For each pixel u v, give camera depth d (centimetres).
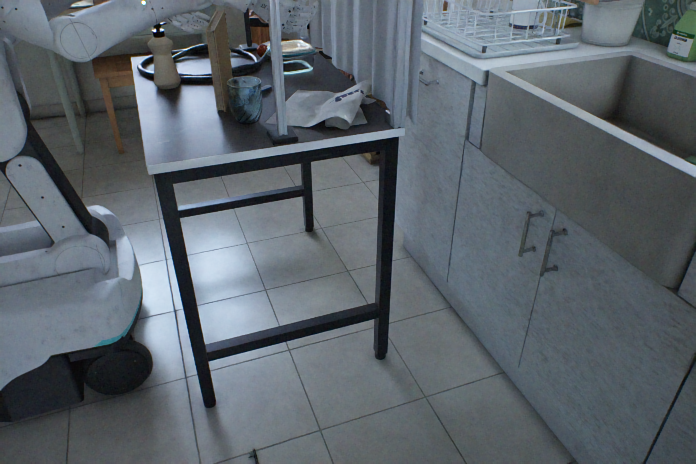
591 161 108.9
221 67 138.6
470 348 181.2
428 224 187.9
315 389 166.9
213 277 212.6
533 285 137.9
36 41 110.9
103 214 179.0
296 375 171.4
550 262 129.8
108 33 117.0
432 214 183.6
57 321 142.8
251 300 201.2
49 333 143.7
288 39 340.8
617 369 115.8
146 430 154.7
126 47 343.9
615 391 117.7
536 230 132.4
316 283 209.5
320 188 271.9
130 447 150.2
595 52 149.5
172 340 184.2
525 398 164.1
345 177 281.6
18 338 142.2
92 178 280.5
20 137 131.8
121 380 161.1
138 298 164.1
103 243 156.7
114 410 160.5
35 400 150.3
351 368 173.9
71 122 294.2
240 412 159.8
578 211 115.6
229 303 199.8
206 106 144.9
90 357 150.5
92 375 156.3
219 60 135.8
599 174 107.7
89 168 289.8
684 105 134.6
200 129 132.1
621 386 115.7
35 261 148.9
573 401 132.0
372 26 148.1
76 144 301.5
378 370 173.2
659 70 139.3
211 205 215.8
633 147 98.5
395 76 125.9
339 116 129.9
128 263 166.2
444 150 167.3
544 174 123.5
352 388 167.2
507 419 157.9
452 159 163.8
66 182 152.8
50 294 145.4
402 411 160.1
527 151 127.5
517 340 149.8
